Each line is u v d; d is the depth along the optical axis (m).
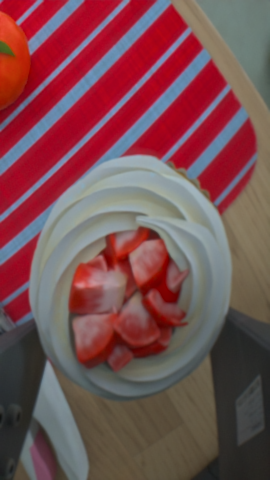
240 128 0.212
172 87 0.234
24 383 0.098
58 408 0.206
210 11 1.051
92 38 0.258
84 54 0.259
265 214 0.199
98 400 0.216
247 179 0.205
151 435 0.196
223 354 0.084
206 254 0.079
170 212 0.096
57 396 0.210
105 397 0.095
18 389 0.093
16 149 0.265
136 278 0.089
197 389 0.192
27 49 0.247
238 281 0.198
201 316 0.080
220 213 0.209
